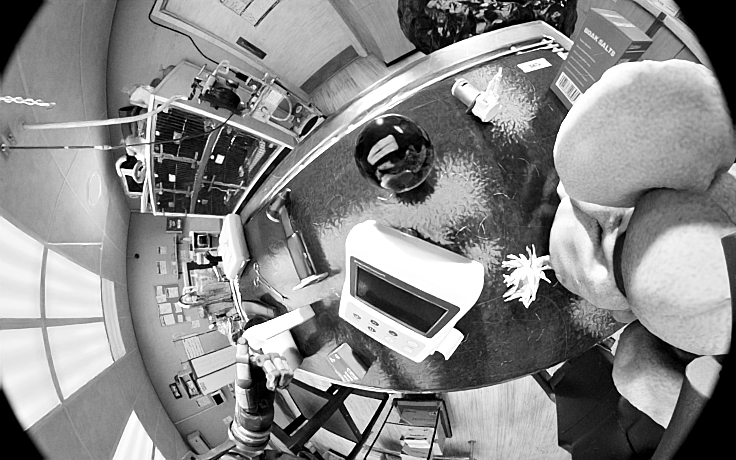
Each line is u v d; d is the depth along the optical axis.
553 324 0.091
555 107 0.081
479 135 0.149
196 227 2.809
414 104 0.191
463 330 0.156
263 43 0.824
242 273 0.476
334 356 0.223
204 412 1.062
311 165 0.292
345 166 0.251
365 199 0.232
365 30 0.761
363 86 1.319
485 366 0.131
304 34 0.896
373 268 0.144
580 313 0.068
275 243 0.349
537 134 0.106
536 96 0.094
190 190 1.370
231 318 0.545
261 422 0.098
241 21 0.493
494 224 0.146
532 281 0.094
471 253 0.160
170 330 1.495
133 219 1.393
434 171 0.183
